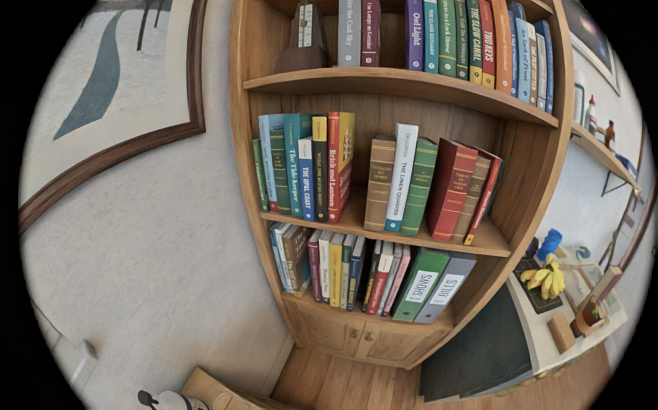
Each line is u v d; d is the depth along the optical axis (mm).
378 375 795
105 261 129
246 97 321
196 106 259
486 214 428
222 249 424
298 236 533
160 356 197
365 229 402
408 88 312
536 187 246
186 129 254
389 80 259
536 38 98
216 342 383
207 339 351
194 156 303
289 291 647
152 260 227
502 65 163
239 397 248
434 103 428
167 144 234
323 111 528
